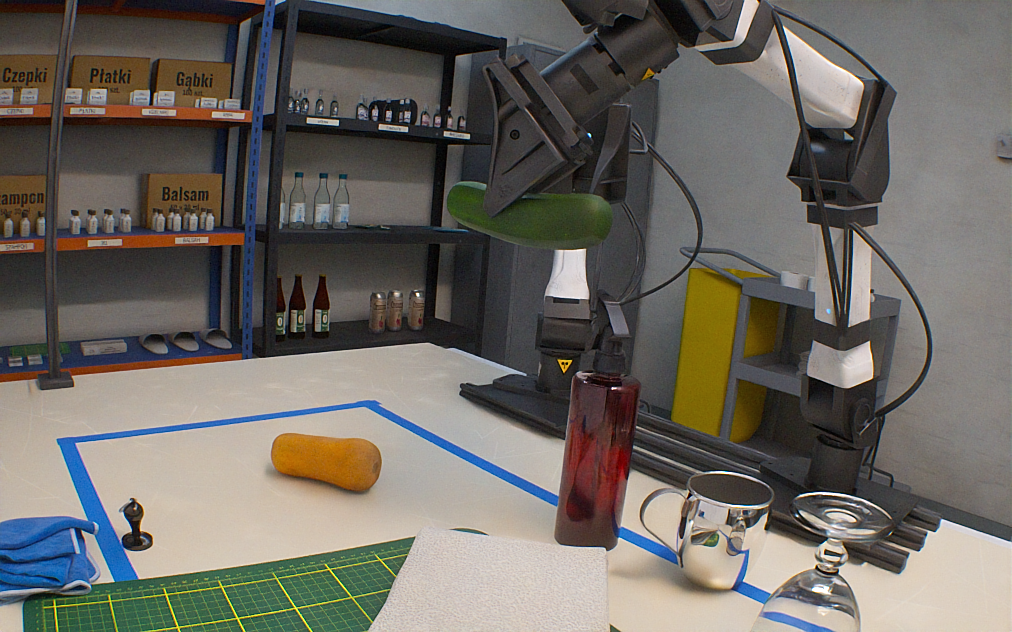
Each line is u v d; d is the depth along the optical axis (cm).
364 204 311.8
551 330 105.6
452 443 95.8
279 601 54.3
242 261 280.5
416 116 290.1
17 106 175.4
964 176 243.3
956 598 58.1
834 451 74.9
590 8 51.9
